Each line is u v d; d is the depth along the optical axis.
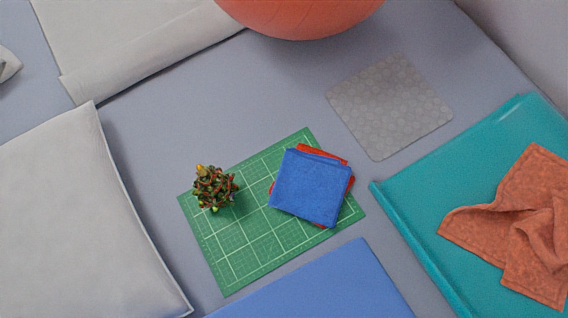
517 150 0.846
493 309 0.741
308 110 0.920
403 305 0.744
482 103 0.895
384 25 0.987
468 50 0.945
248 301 0.667
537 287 0.742
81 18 1.059
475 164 0.844
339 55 0.966
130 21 1.044
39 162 0.781
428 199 0.823
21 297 0.683
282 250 0.810
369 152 0.870
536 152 0.829
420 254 0.740
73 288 0.694
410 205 0.820
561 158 0.805
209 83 0.965
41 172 0.771
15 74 1.015
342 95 0.924
